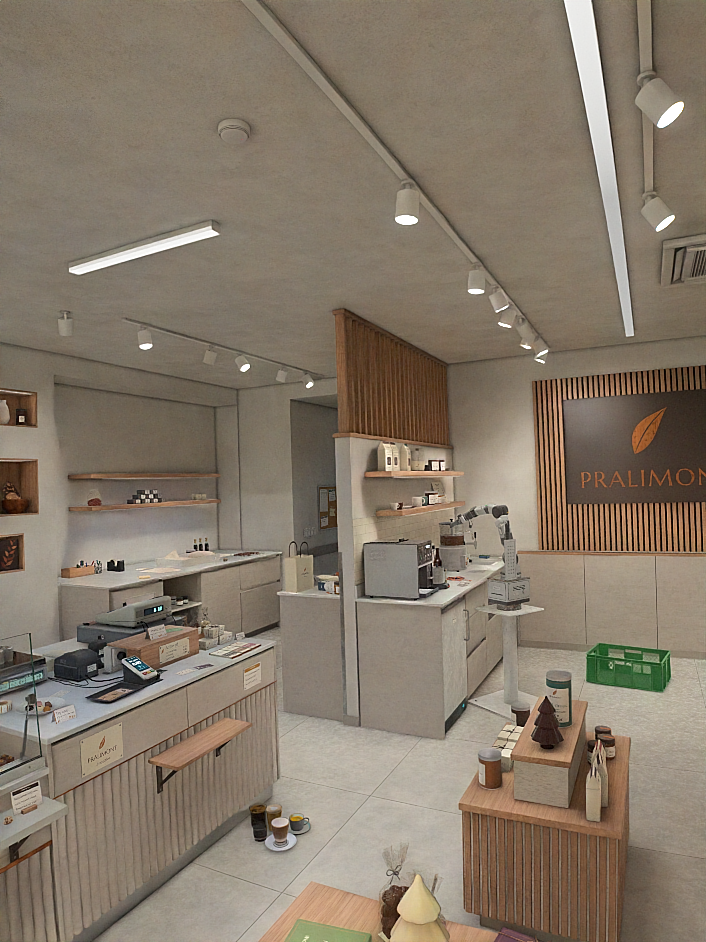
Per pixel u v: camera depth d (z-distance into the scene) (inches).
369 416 185.91
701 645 213.15
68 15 59.17
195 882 100.43
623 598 225.43
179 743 102.45
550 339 216.77
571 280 151.21
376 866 104.07
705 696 176.99
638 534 223.59
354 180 97.77
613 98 76.42
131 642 111.92
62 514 228.00
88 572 228.41
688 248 127.04
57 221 107.67
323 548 315.90
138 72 68.96
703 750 141.83
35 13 58.47
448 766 141.64
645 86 69.12
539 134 85.09
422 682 159.82
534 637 240.04
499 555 247.39
